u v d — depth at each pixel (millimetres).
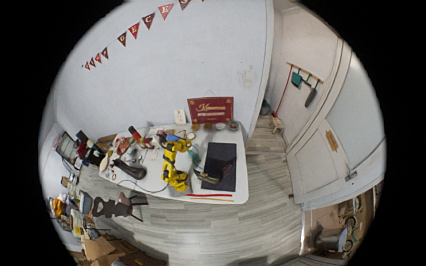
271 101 2046
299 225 846
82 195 891
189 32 305
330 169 521
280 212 1035
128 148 896
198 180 665
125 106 780
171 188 627
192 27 272
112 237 732
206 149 795
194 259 799
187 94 748
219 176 665
